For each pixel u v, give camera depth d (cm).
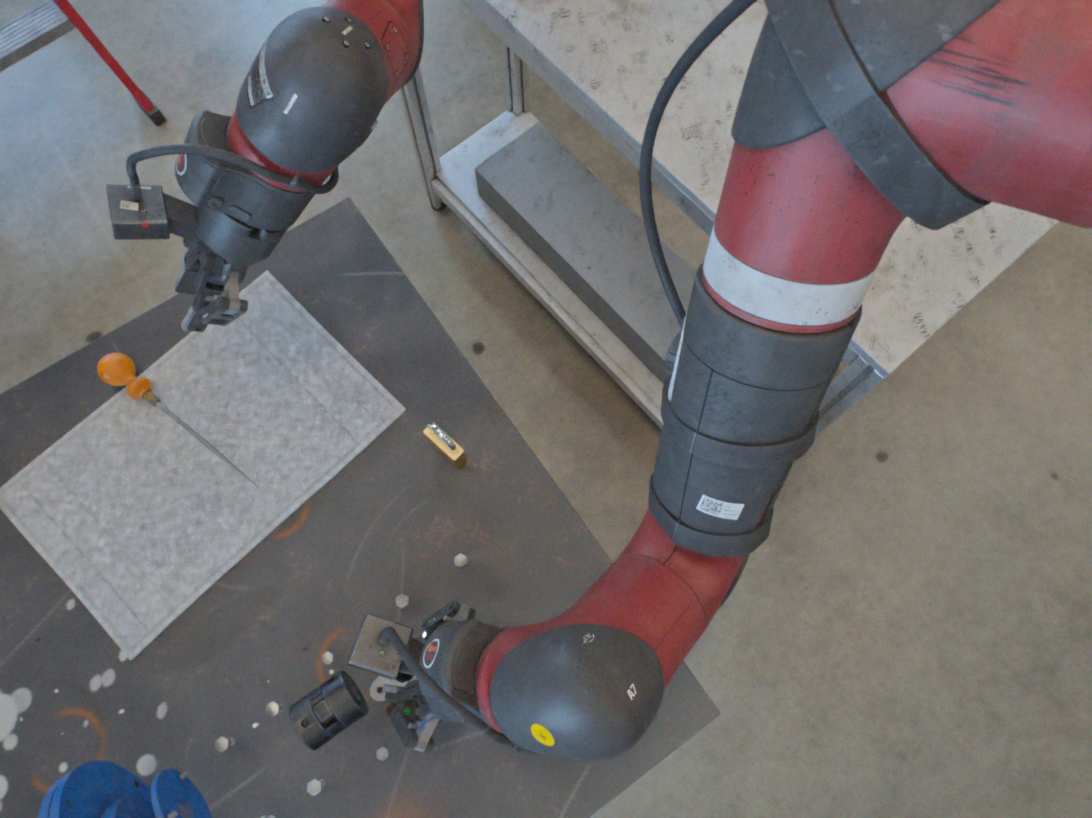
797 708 159.0
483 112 206.8
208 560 83.6
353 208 98.0
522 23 105.1
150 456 87.4
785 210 35.8
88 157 203.2
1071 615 164.4
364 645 62.6
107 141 204.8
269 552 84.3
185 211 66.4
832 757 156.0
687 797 153.9
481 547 84.2
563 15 105.5
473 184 182.2
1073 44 27.2
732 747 156.7
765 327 40.4
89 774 64.7
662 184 101.3
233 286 69.9
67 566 83.6
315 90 55.2
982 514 171.3
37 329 187.6
